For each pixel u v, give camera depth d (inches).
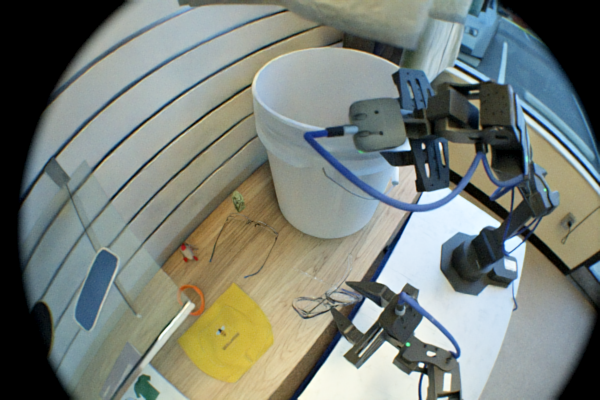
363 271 24.73
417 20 2.64
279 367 20.48
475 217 32.63
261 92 17.72
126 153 13.67
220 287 23.56
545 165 42.11
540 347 45.14
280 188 22.14
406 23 2.67
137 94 11.82
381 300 15.82
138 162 15.00
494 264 25.94
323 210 21.34
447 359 11.73
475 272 25.90
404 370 12.89
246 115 21.96
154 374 18.65
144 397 17.35
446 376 11.18
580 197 37.96
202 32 12.54
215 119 19.15
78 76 7.65
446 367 11.39
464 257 26.60
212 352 20.65
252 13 14.35
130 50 9.33
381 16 2.66
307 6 3.02
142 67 10.85
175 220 21.80
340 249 25.70
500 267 26.94
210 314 22.19
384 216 27.54
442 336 25.39
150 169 16.33
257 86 16.42
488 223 32.28
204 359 20.17
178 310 7.30
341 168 7.84
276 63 17.93
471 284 27.81
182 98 15.11
